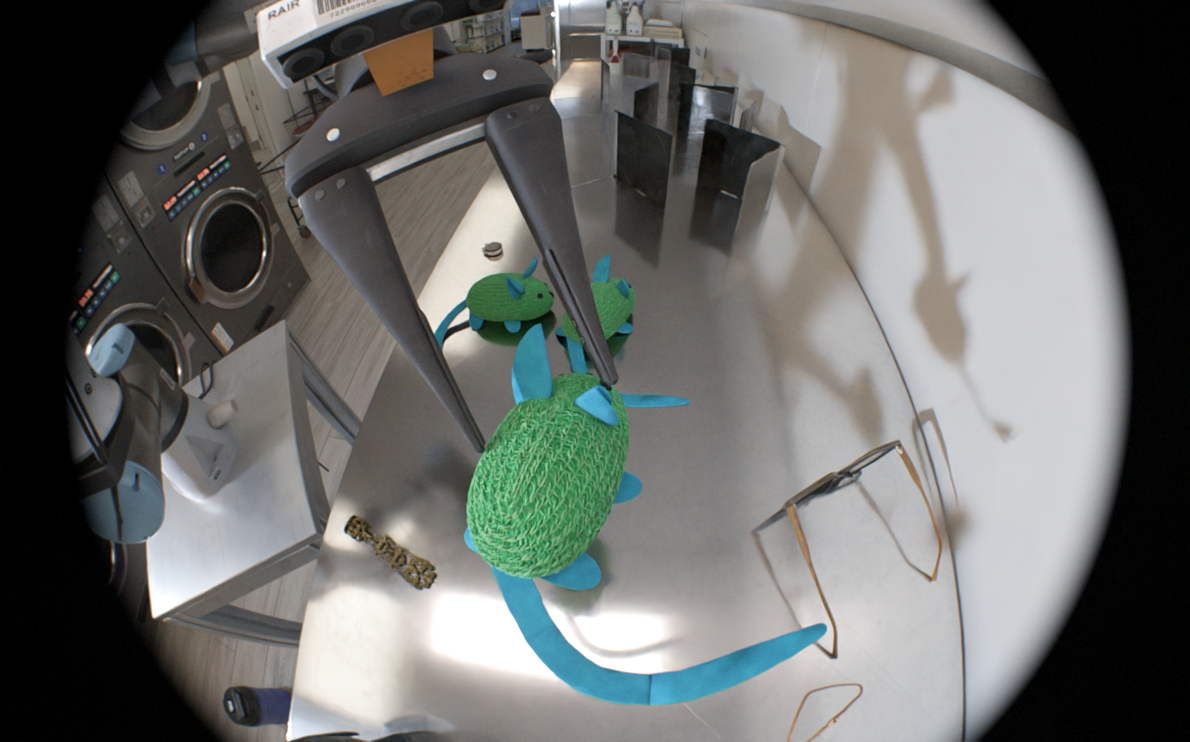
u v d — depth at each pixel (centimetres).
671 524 30.5
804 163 66.1
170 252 98.8
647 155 56.2
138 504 15.2
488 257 51.7
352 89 12.5
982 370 26.2
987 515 22.8
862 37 37.0
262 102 257.4
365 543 28.6
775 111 77.4
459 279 49.0
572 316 16.4
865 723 18.0
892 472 32.1
